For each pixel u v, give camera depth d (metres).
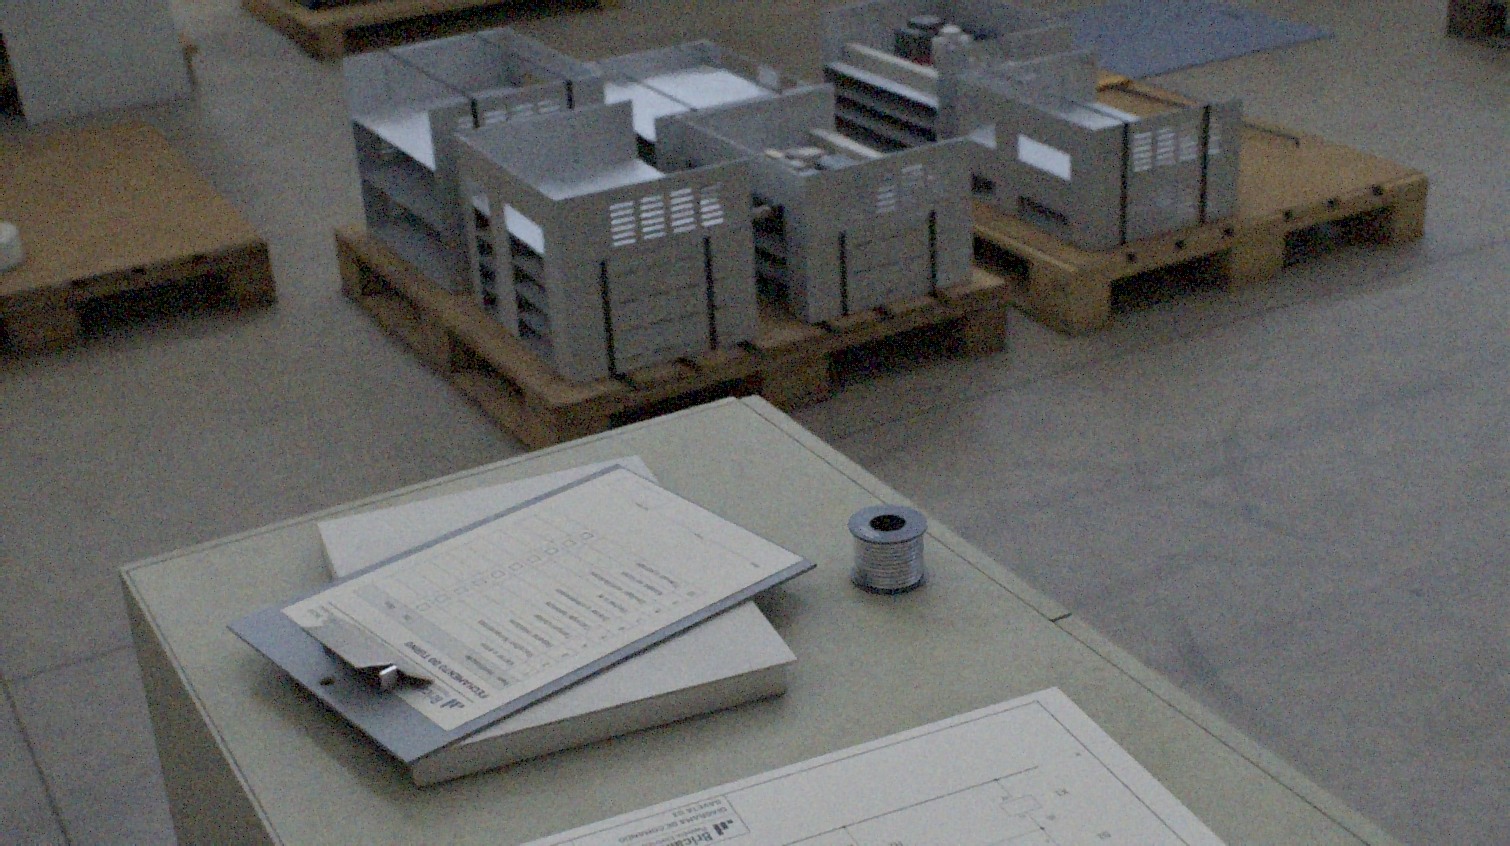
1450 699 2.838
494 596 1.368
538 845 1.155
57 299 4.262
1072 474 3.533
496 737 1.221
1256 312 4.163
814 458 1.599
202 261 4.411
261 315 4.432
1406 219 4.473
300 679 1.284
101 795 2.789
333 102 6.001
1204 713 1.253
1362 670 2.917
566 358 3.633
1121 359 3.978
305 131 5.734
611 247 3.578
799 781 1.199
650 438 1.649
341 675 1.286
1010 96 4.491
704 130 4.019
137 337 4.350
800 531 1.489
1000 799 1.173
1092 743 1.219
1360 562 3.202
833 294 3.848
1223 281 4.293
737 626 1.322
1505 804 2.612
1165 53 6.010
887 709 1.267
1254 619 3.060
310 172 5.375
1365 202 4.388
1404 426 3.641
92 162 5.044
